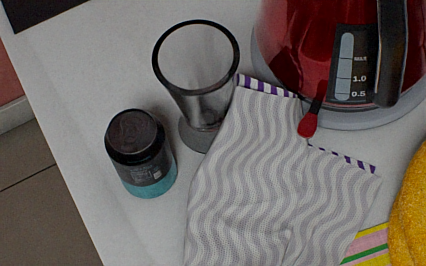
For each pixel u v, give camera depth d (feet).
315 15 2.310
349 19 2.273
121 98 2.805
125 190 2.646
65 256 5.629
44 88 2.857
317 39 2.357
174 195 2.620
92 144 2.735
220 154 2.485
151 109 2.773
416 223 2.135
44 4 3.009
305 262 2.422
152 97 2.793
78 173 2.692
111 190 2.651
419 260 2.112
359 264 2.441
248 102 2.474
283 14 2.411
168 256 2.529
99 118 2.778
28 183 5.915
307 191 2.560
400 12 2.064
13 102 5.895
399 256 2.319
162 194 2.597
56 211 5.791
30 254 5.661
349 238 2.474
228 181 2.556
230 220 2.526
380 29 2.117
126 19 2.954
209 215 2.513
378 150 2.617
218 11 2.927
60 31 2.961
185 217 2.582
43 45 2.941
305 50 2.409
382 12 2.075
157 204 2.612
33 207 5.823
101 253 2.556
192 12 2.937
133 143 2.344
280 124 2.535
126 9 2.974
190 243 2.469
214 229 2.502
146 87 2.814
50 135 2.768
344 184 2.566
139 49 2.888
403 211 2.192
